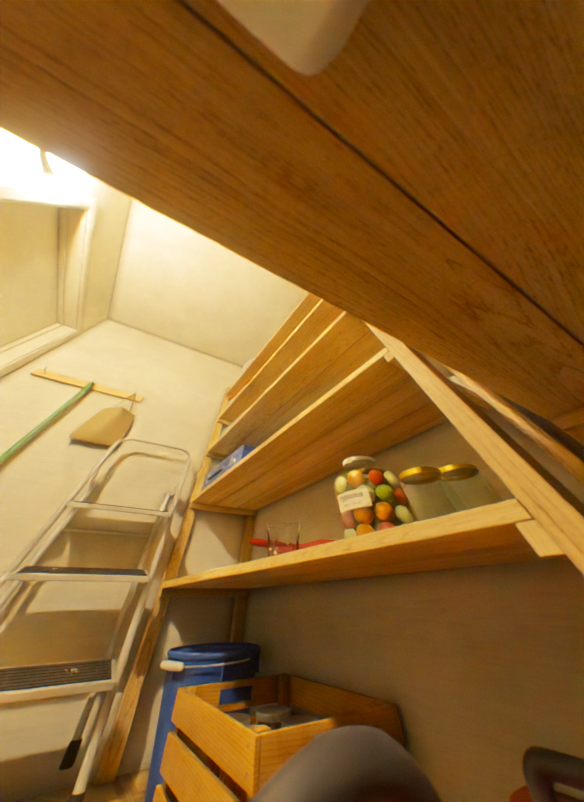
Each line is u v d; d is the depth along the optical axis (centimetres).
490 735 37.9
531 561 43.2
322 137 18.2
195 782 41.3
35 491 98.8
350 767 14.8
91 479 102.1
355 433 73.4
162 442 142.3
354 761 15.1
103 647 77.6
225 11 14.3
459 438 64.0
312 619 72.9
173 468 133.4
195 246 165.2
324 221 22.2
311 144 18.4
